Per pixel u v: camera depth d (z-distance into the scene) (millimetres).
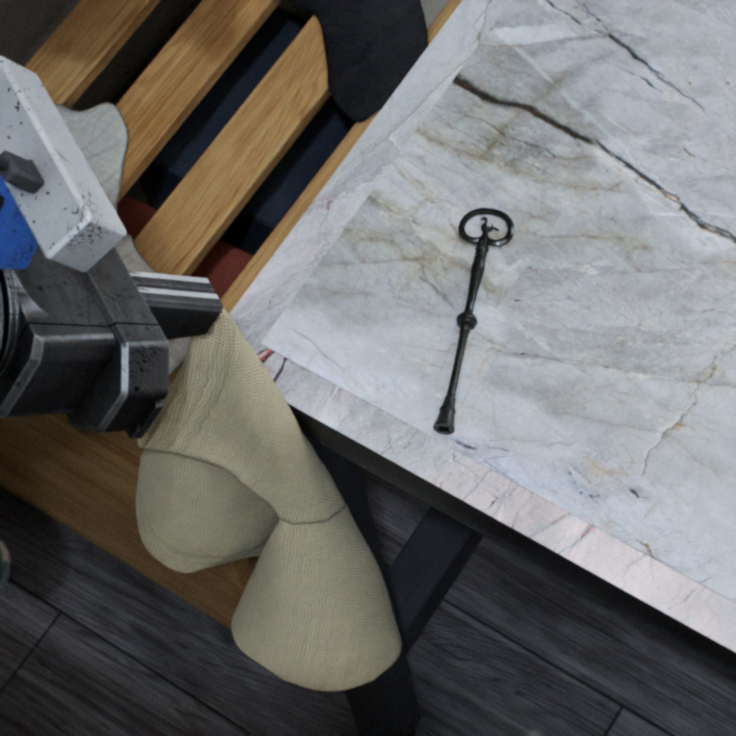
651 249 1035
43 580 1762
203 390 959
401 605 1484
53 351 788
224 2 1530
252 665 1705
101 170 1460
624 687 1664
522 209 1054
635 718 1650
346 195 1070
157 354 816
